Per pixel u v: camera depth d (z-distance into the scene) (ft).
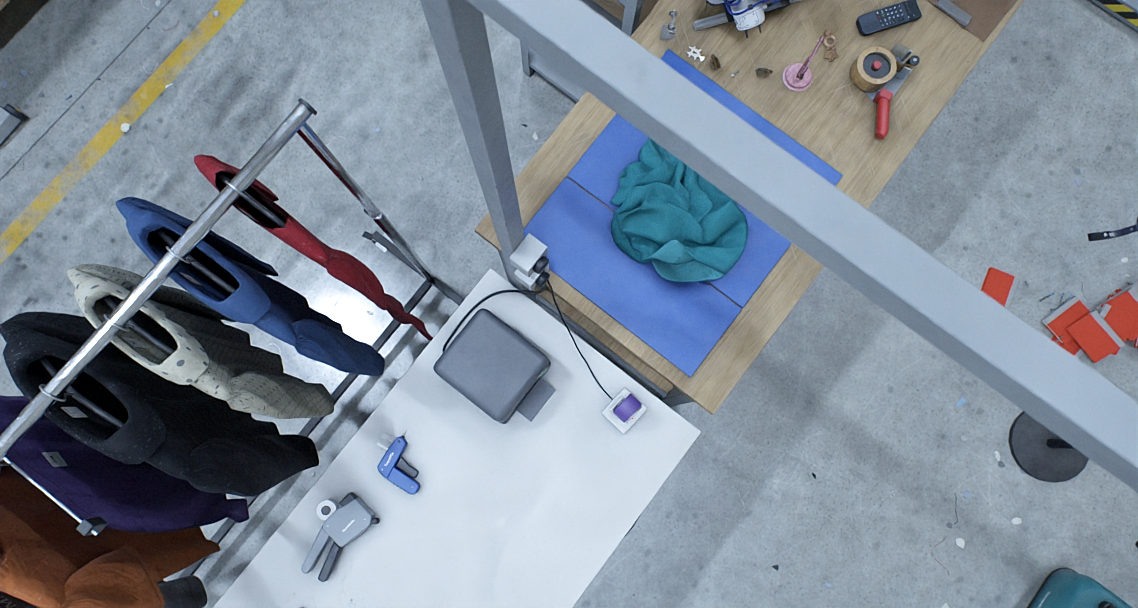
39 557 4.692
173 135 9.974
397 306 7.363
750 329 6.648
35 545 4.778
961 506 9.314
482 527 6.386
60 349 4.661
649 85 1.905
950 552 9.233
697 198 6.625
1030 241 9.813
